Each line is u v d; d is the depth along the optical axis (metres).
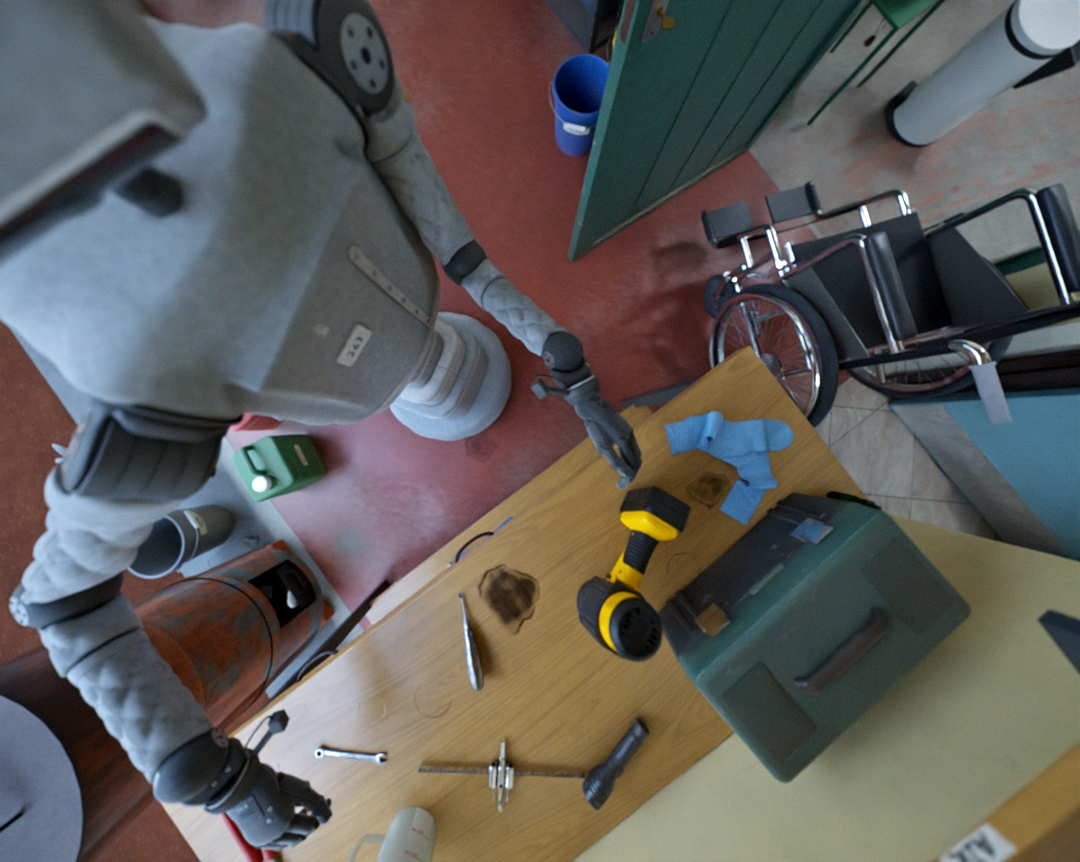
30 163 0.173
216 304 0.324
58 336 0.301
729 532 0.675
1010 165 1.633
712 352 1.531
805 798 0.529
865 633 0.476
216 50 0.305
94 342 0.294
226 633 1.057
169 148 0.210
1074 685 0.458
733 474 0.679
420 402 1.016
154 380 0.320
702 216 1.443
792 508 0.629
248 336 0.366
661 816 0.626
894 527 0.499
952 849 0.268
